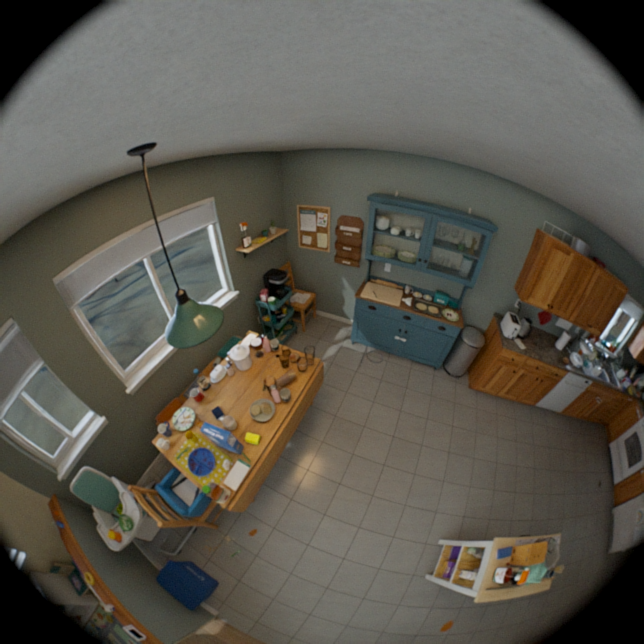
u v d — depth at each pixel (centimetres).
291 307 294.8
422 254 196.4
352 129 79.4
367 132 84.2
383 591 82.8
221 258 207.4
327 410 230.5
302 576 98.8
